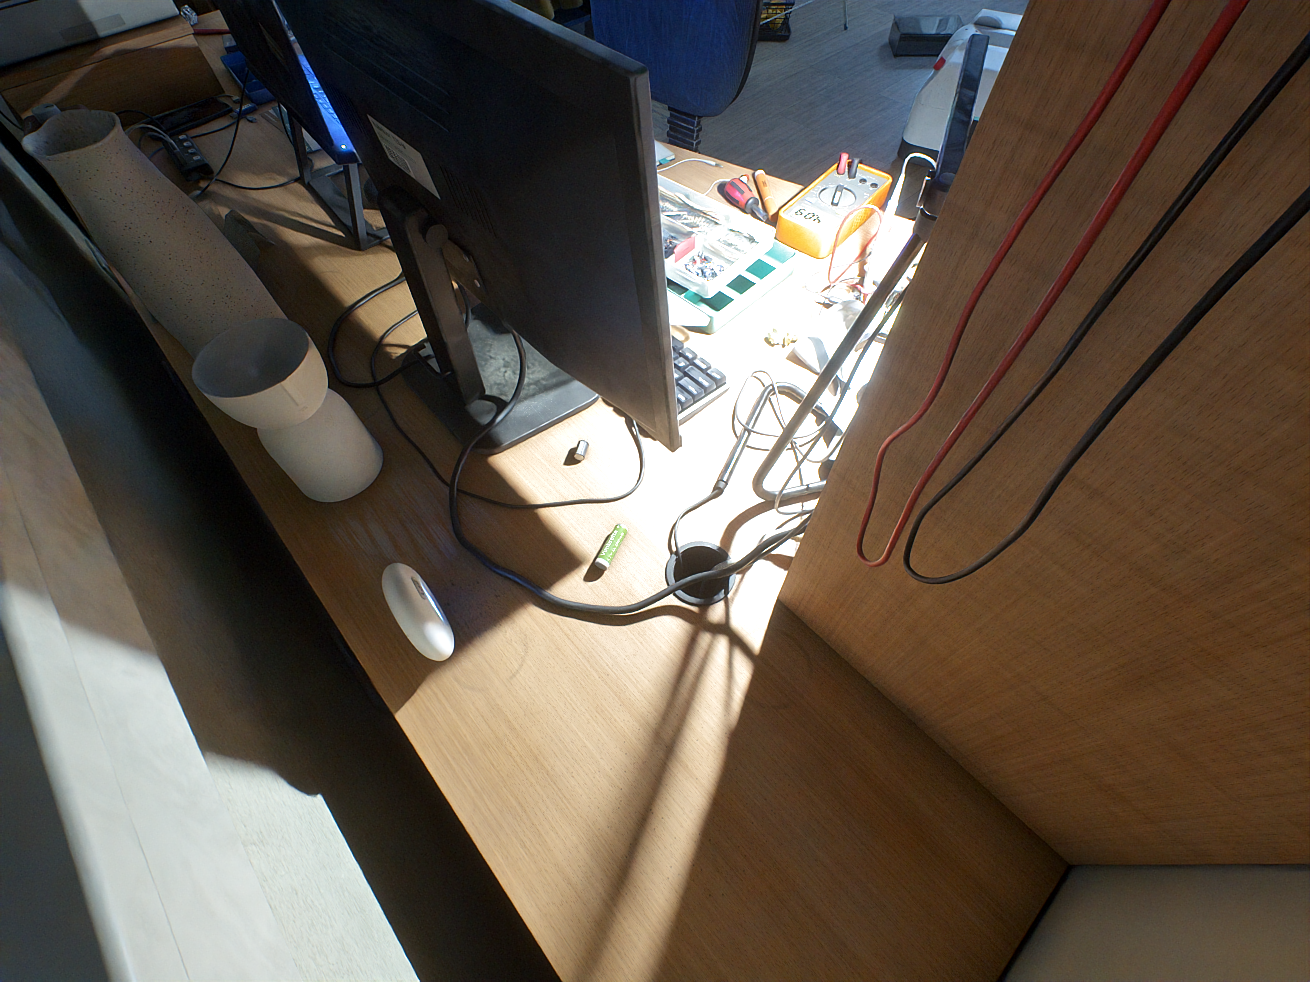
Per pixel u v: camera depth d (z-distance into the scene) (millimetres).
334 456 599
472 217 468
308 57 529
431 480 659
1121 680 306
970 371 267
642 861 460
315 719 648
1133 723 317
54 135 516
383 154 542
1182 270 188
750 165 2342
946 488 293
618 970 424
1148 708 303
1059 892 445
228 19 823
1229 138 145
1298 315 173
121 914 186
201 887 235
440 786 492
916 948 427
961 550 339
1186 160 172
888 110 2553
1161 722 302
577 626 564
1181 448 219
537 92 339
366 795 627
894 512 365
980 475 297
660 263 373
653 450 675
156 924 195
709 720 515
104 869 192
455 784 492
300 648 780
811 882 450
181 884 226
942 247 243
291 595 934
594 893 449
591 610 565
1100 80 176
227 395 554
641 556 602
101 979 173
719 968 423
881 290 450
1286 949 267
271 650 674
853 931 433
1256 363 187
